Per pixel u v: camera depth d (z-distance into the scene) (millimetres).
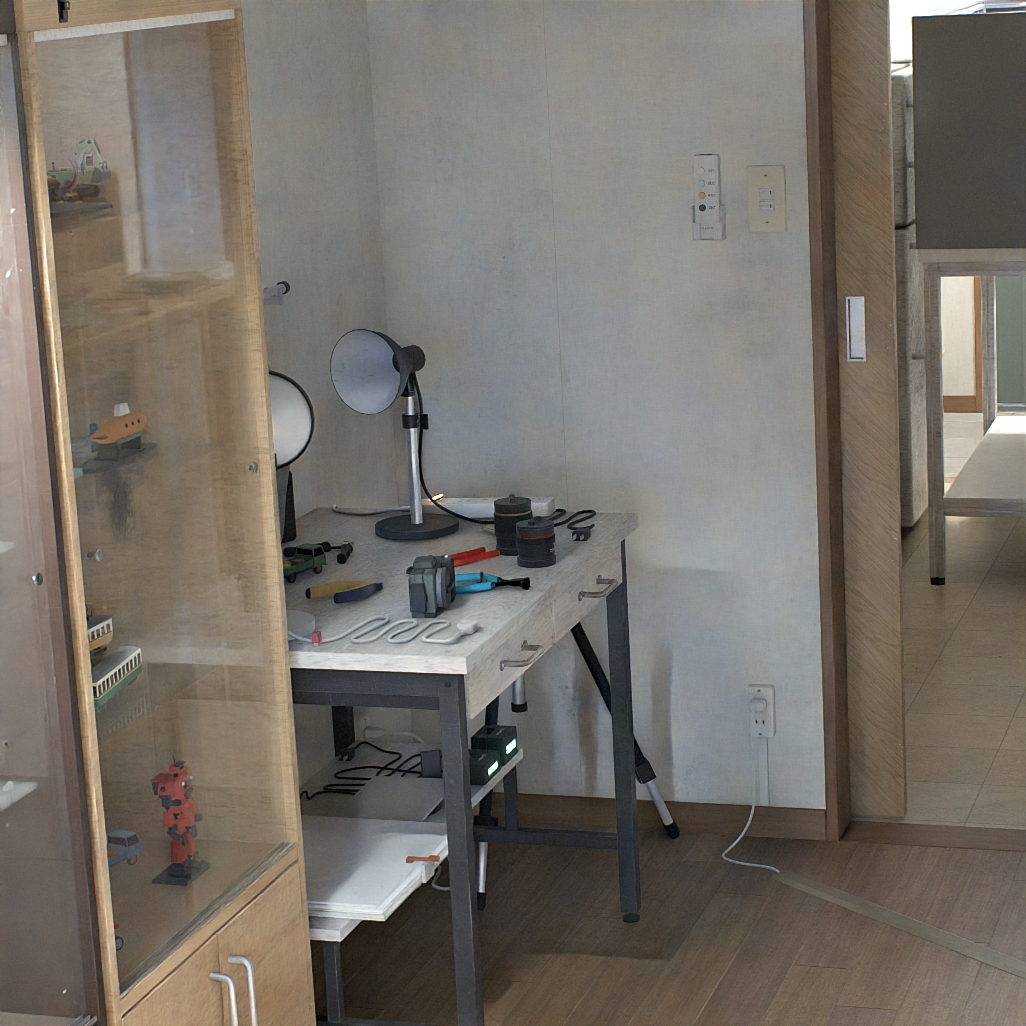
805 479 4829
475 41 4838
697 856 4916
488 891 4795
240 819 3761
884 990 4262
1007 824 4999
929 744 5500
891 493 4915
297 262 4596
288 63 4544
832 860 4858
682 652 4976
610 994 4305
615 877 4831
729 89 4714
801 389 4795
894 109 7015
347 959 4511
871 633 4986
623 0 4737
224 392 3515
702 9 4698
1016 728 5576
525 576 4088
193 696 3740
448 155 4902
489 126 4865
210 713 3738
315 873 3992
